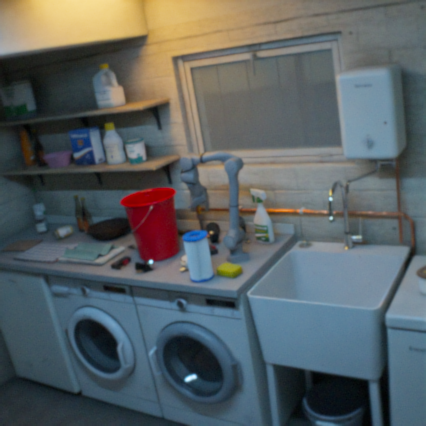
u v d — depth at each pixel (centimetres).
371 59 222.1
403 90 220.0
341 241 259.1
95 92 281.4
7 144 342.2
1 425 299.0
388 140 210.6
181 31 262.9
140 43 277.4
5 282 309.5
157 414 285.4
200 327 244.3
